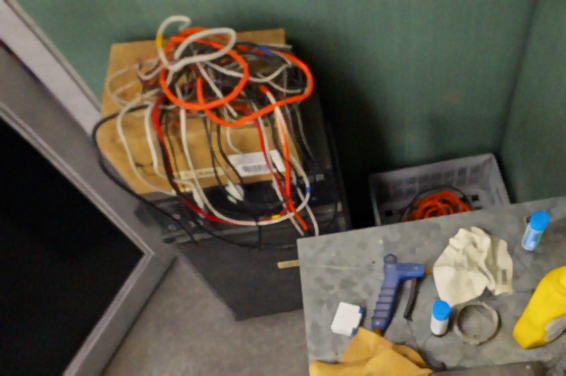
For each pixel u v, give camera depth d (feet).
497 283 2.703
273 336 5.542
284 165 3.514
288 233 4.179
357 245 2.847
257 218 3.792
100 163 3.049
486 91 4.622
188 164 3.396
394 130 4.856
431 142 5.103
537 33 3.960
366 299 2.701
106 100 3.296
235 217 3.958
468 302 2.630
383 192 5.361
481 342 2.535
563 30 3.512
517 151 4.867
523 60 4.343
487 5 3.846
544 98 4.023
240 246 4.121
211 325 5.616
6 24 3.434
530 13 3.977
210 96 3.075
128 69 3.253
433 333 2.574
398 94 4.466
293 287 5.076
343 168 5.223
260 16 3.609
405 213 5.533
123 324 5.465
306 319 2.659
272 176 3.372
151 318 5.669
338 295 2.715
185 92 3.193
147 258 5.530
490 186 5.371
